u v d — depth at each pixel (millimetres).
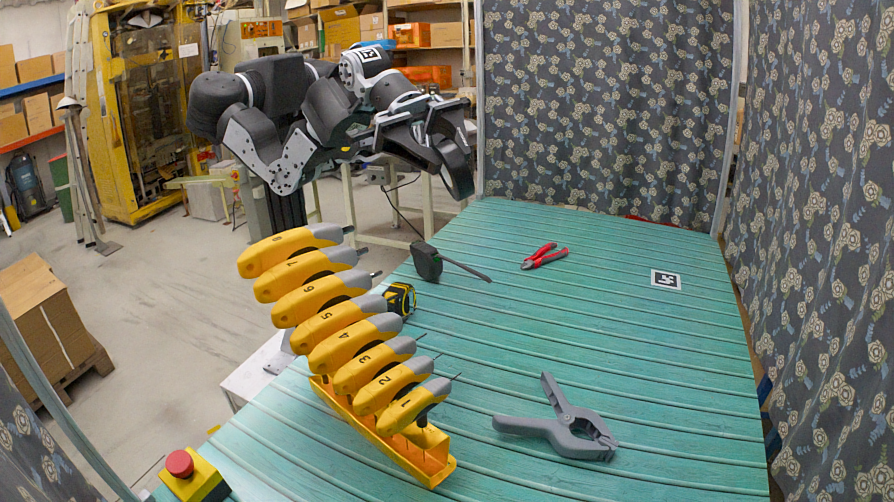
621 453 491
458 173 441
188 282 2406
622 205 1219
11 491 89
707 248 1017
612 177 1182
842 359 310
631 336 717
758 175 736
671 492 418
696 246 1030
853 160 349
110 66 2593
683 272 909
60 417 285
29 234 3616
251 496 439
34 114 3863
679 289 844
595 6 980
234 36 4178
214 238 3024
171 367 1672
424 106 512
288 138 572
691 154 1044
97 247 2867
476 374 659
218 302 2194
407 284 784
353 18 4489
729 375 588
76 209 3001
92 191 2691
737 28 788
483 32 1157
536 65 1145
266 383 991
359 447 530
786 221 559
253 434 538
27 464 174
